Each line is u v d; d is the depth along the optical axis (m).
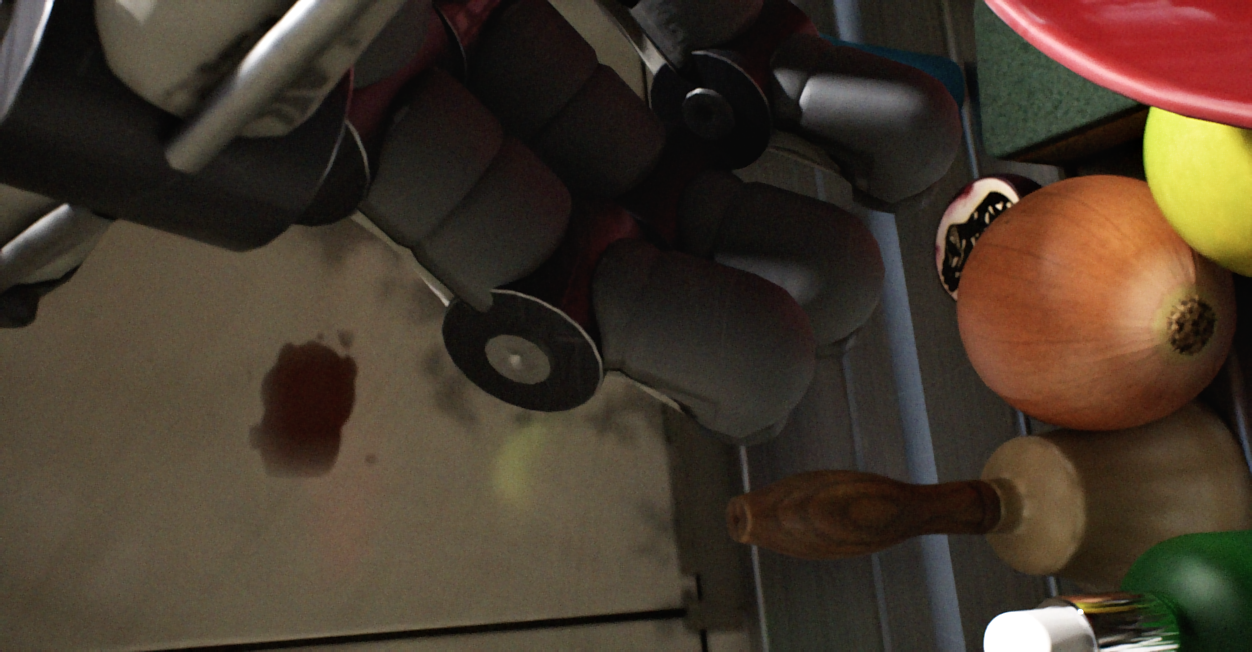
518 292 0.076
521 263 0.076
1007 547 0.364
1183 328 0.316
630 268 0.079
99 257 0.429
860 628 0.497
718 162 0.096
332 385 0.450
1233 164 0.279
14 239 0.060
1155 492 0.352
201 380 0.431
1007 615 0.250
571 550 0.472
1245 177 0.278
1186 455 0.356
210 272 0.444
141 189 0.052
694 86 0.098
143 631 0.400
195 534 0.415
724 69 0.095
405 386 0.463
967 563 0.465
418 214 0.074
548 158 0.089
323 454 0.441
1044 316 0.330
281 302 0.452
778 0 0.101
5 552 0.389
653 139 0.091
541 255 0.077
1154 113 0.306
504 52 0.086
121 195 0.052
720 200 0.091
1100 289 0.322
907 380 0.497
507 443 0.474
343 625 0.428
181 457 0.421
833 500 0.319
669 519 0.495
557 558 0.469
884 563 0.503
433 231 0.075
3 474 0.396
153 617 0.402
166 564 0.409
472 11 0.085
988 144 0.413
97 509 0.405
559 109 0.088
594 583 0.473
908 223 0.505
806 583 0.493
